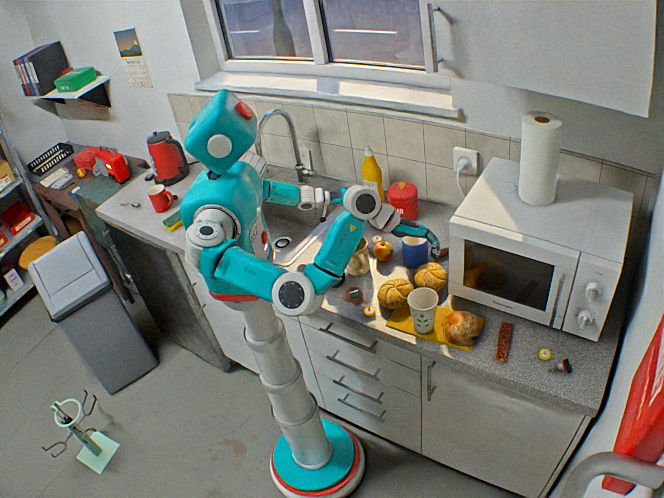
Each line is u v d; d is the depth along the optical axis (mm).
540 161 1097
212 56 2083
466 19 950
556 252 1044
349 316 1367
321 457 1739
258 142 1667
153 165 2109
